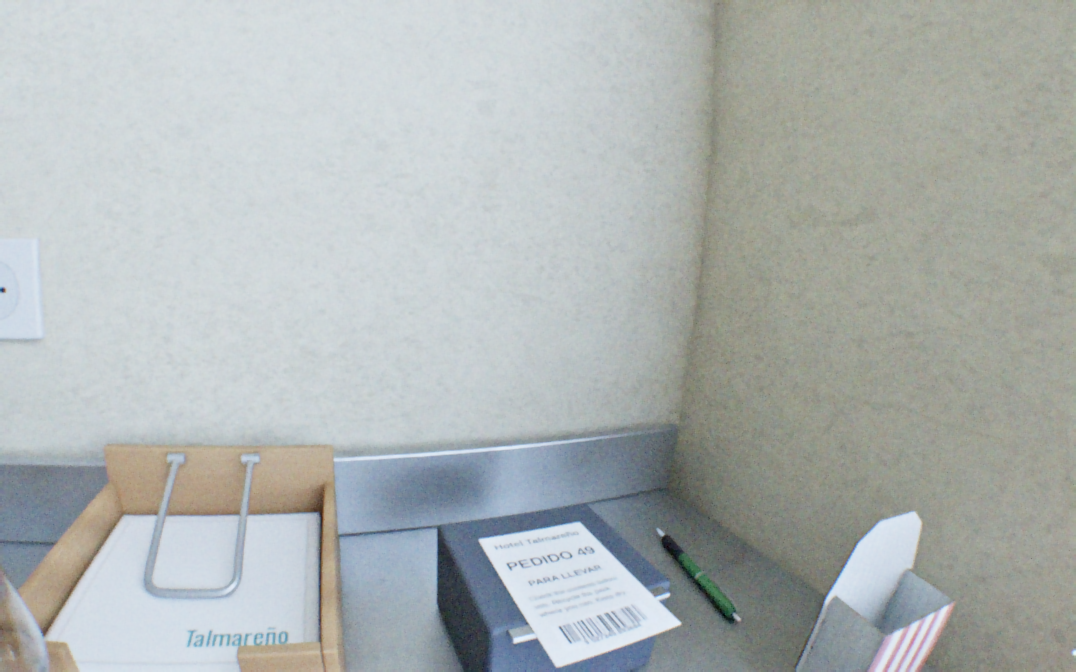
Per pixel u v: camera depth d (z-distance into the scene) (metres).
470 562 0.274
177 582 0.246
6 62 0.239
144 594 0.228
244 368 0.372
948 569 0.267
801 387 0.412
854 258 0.359
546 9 0.408
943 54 0.262
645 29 0.453
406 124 0.385
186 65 0.304
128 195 0.307
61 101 0.268
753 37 0.437
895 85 0.305
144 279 0.325
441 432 0.455
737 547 0.418
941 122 0.274
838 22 0.342
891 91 0.309
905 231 0.313
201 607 0.232
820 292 0.393
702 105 0.500
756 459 0.460
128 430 0.339
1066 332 0.205
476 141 0.412
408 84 0.378
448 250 0.423
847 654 0.219
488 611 0.232
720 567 0.387
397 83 0.374
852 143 0.350
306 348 0.391
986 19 0.226
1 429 0.289
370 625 0.296
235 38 0.314
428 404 0.444
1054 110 0.198
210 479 0.328
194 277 0.342
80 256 0.300
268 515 0.342
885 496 0.325
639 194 0.489
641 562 0.283
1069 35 0.178
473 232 0.429
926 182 0.293
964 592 0.252
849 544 0.351
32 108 0.258
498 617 0.228
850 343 0.364
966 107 0.254
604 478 0.501
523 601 0.241
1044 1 0.186
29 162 0.266
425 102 0.387
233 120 0.329
